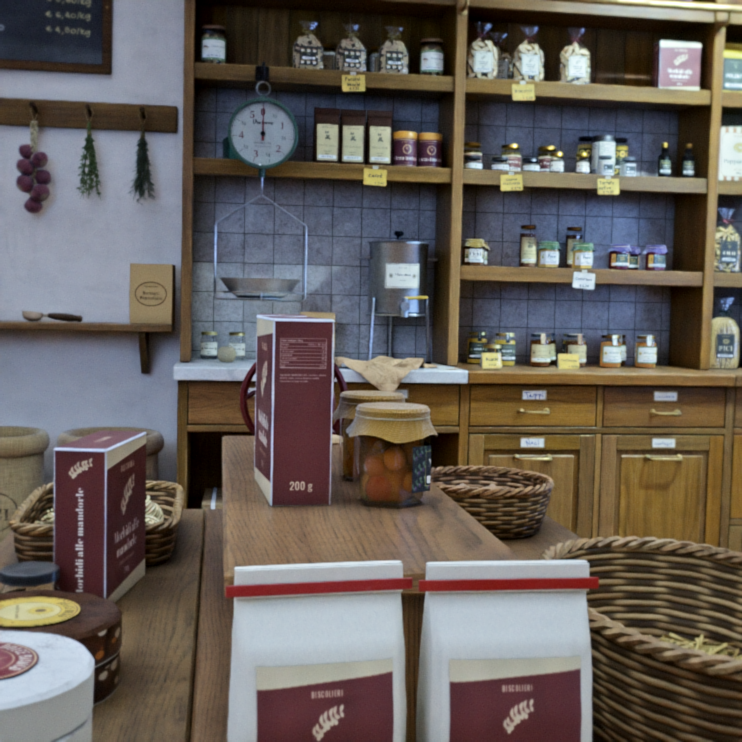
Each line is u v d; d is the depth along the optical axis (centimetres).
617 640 71.3
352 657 59.5
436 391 326.6
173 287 346.7
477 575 62.0
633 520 339.2
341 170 337.5
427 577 62.0
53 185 350.9
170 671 90.2
